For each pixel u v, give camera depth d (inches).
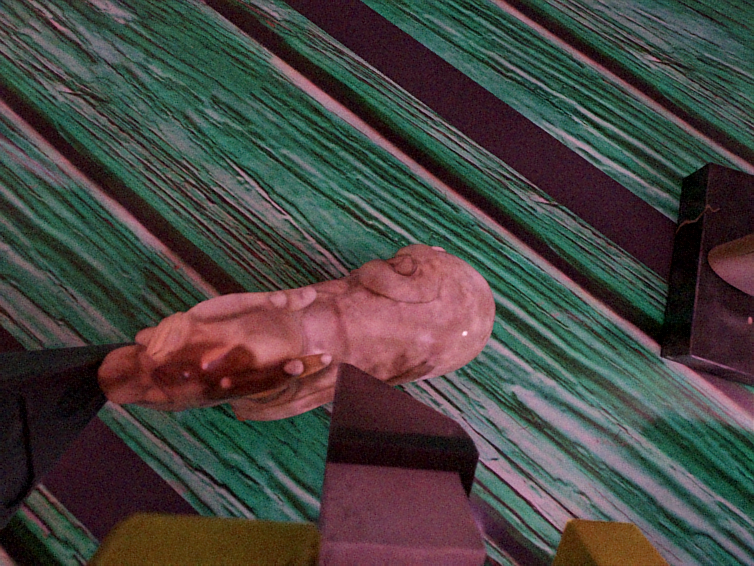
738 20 9.22
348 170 7.72
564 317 7.17
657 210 7.82
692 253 7.05
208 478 6.21
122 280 6.95
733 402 6.92
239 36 8.42
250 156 7.70
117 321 6.77
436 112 8.16
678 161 8.14
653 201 7.87
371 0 8.85
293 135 7.87
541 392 6.80
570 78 8.55
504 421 6.65
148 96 7.94
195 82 8.07
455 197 7.68
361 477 2.21
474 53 8.60
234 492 6.18
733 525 6.40
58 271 6.94
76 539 5.92
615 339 7.11
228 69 8.19
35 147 7.53
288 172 7.65
